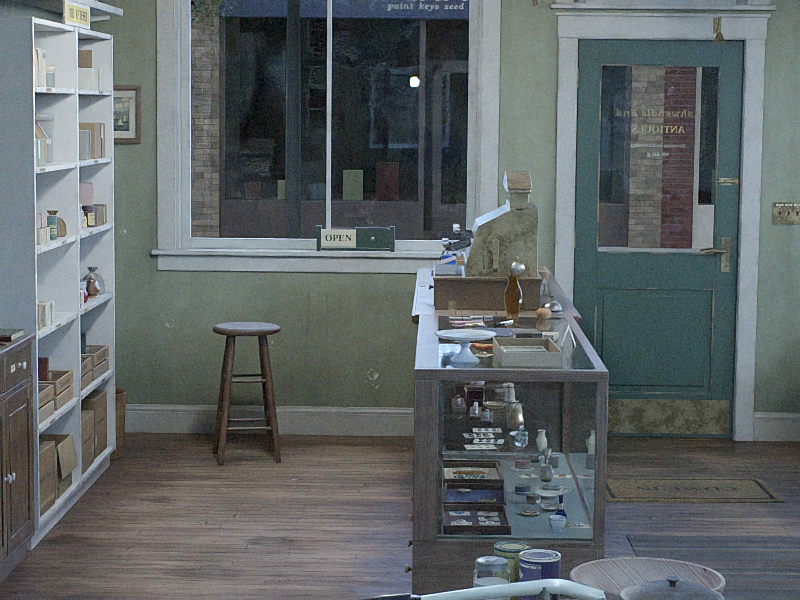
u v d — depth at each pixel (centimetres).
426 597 258.7
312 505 786.0
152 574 667.4
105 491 810.5
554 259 944.6
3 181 686.5
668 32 928.7
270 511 773.5
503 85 935.5
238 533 733.0
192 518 758.9
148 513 767.5
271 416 877.0
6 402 645.2
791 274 942.8
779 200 938.9
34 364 693.8
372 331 950.7
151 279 950.3
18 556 679.9
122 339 954.0
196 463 876.2
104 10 855.6
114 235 948.2
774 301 944.5
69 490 764.6
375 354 952.0
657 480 841.4
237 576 665.7
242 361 953.9
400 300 948.7
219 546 711.0
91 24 936.7
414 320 708.3
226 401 872.7
